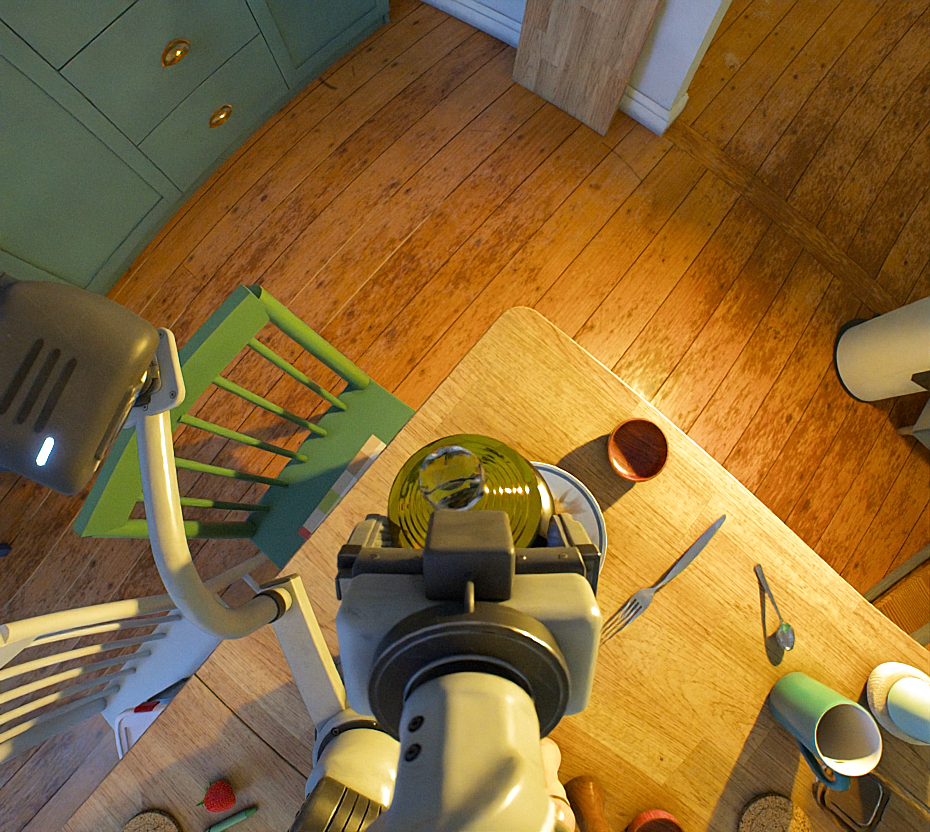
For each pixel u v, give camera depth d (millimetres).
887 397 1243
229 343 563
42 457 167
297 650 443
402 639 144
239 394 649
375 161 1527
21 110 915
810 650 552
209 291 1474
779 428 1339
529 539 251
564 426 618
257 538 895
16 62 860
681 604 574
